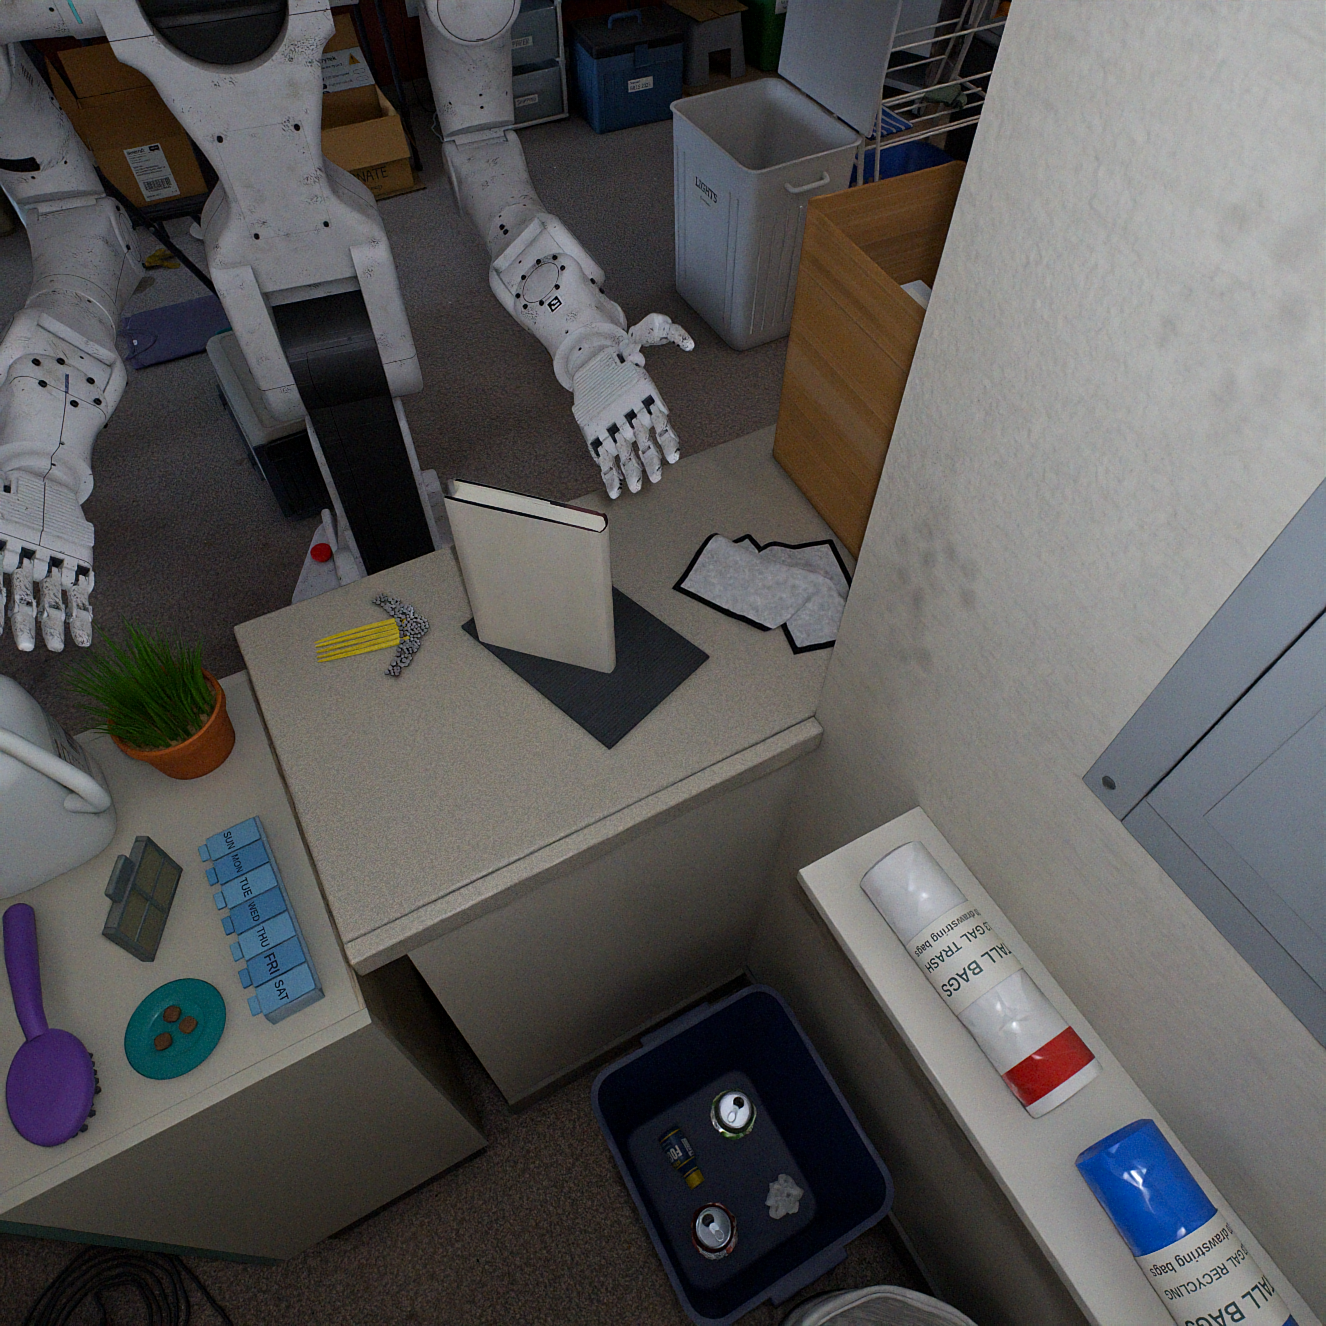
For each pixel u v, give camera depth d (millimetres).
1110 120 413
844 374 955
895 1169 1324
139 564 2266
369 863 853
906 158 3033
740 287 2595
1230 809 494
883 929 760
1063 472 520
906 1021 718
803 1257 1170
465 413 2601
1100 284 451
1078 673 574
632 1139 1540
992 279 511
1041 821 670
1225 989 567
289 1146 1014
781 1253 1357
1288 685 435
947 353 566
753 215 2413
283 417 1191
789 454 1130
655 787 901
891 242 997
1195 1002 597
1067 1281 628
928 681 732
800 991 1400
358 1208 1381
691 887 1167
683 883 1140
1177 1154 666
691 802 908
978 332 536
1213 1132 634
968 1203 1113
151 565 2265
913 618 716
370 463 1279
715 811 1014
